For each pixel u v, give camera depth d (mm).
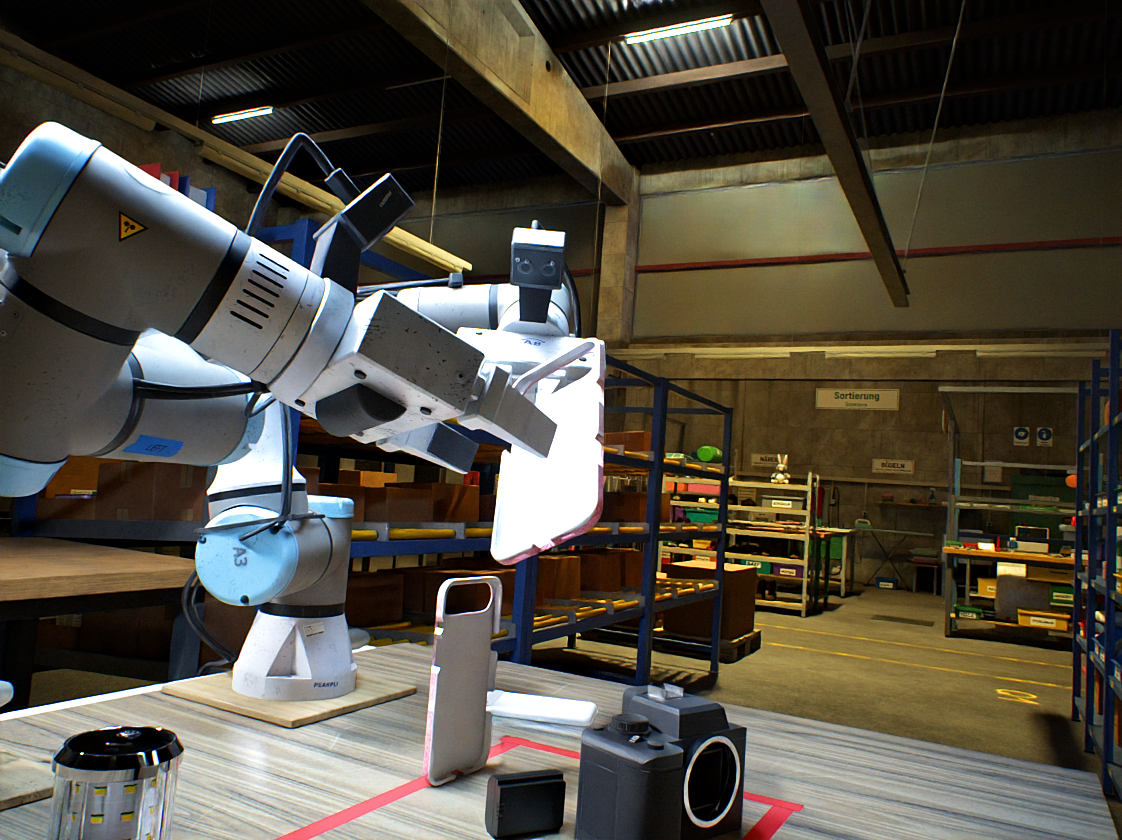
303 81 15133
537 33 12475
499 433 449
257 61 14791
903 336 13652
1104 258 12568
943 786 759
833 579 11452
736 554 9064
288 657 868
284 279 409
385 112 15738
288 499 760
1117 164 12626
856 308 14120
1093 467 4352
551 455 538
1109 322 12449
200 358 503
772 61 12572
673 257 15729
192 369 477
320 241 463
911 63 12384
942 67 12321
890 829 646
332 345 416
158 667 2280
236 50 14378
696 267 15445
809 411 14170
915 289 13729
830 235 14451
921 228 13791
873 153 14162
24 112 14807
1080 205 12788
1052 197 12972
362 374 409
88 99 4534
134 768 447
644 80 13526
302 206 20098
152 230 374
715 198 15479
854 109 13179
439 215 18210
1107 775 3562
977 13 11276
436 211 18245
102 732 485
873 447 13645
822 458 13989
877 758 831
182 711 817
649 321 15806
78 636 2476
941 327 13487
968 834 647
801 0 2666
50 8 14211
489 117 14891
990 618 8056
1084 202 12768
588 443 520
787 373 14374
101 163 369
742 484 9117
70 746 457
